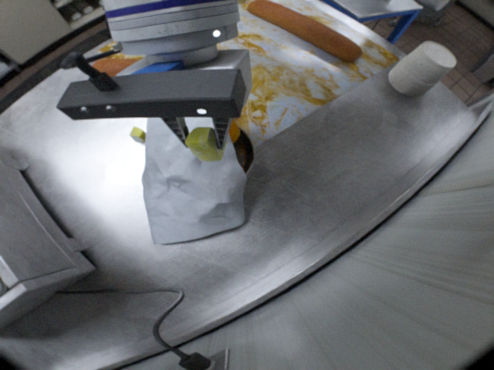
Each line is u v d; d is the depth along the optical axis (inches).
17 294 10.44
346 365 6.12
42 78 61.81
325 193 20.84
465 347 3.74
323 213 20.55
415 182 17.14
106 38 64.59
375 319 8.05
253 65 22.92
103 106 6.83
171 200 18.94
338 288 12.87
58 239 17.93
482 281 5.80
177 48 7.14
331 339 8.37
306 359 7.74
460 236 9.28
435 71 17.58
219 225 19.00
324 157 21.38
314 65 22.97
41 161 21.32
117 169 21.18
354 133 21.78
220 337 14.57
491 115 19.25
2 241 12.04
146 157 19.15
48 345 17.67
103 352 17.87
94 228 20.26
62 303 18.84
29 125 22.02
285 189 20.90
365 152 21.47
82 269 17.20
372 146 21.57
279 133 21.74
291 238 20.20
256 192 20.86
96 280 19.41
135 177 21.06
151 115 7.21
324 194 20.83
